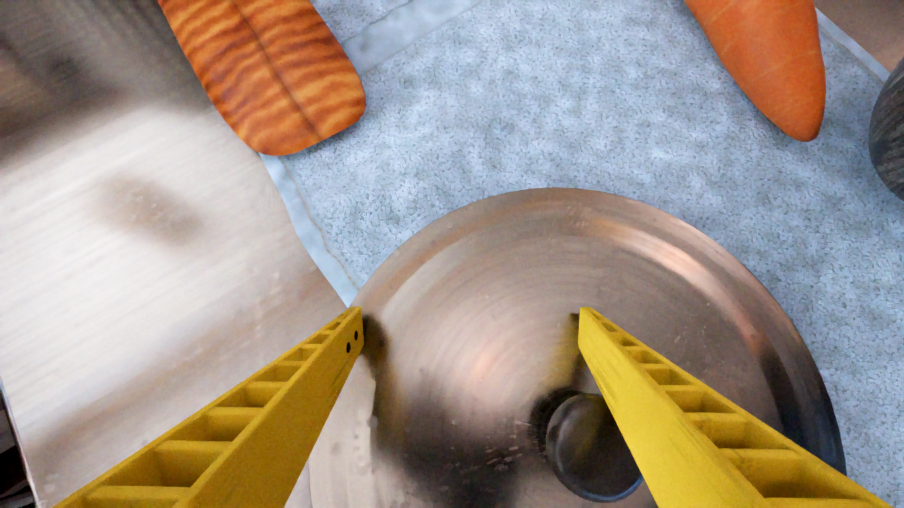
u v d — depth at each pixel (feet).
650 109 0.610
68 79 0.647
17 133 0.621
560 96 0.617
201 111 0.629
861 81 0.621
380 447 0.458
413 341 0.489
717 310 0.498
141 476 0.219
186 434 0.246
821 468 0.205
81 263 0.564
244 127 0.565
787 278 0.538
